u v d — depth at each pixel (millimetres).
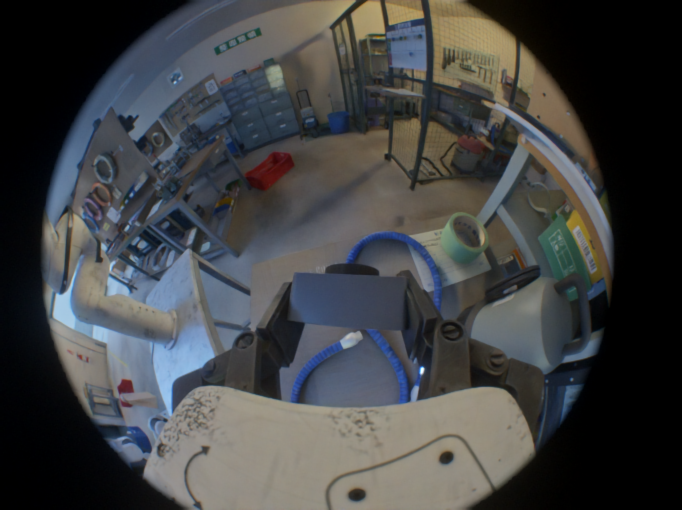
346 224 1444
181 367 254
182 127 1988
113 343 1249
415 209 1395
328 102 2491
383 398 203
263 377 61
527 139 96
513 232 225
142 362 1048
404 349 236
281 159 2135
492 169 1338
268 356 61
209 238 1370
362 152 2009
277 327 68
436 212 1339
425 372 51
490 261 261
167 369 251
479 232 259
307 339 278
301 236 1471
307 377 244
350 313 72
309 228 1498
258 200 1875
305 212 1608
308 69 1822
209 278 1454
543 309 61
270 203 1793
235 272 1422
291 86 2080
